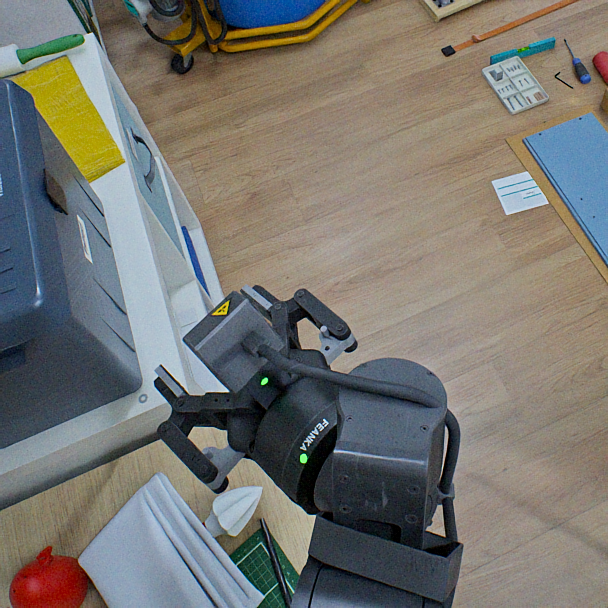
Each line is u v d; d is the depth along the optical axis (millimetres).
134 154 1310
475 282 1832
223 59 2350
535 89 2196
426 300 1811
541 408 1639
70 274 792
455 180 2019
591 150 2030
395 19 2416
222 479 445
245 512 855
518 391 1664
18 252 727
